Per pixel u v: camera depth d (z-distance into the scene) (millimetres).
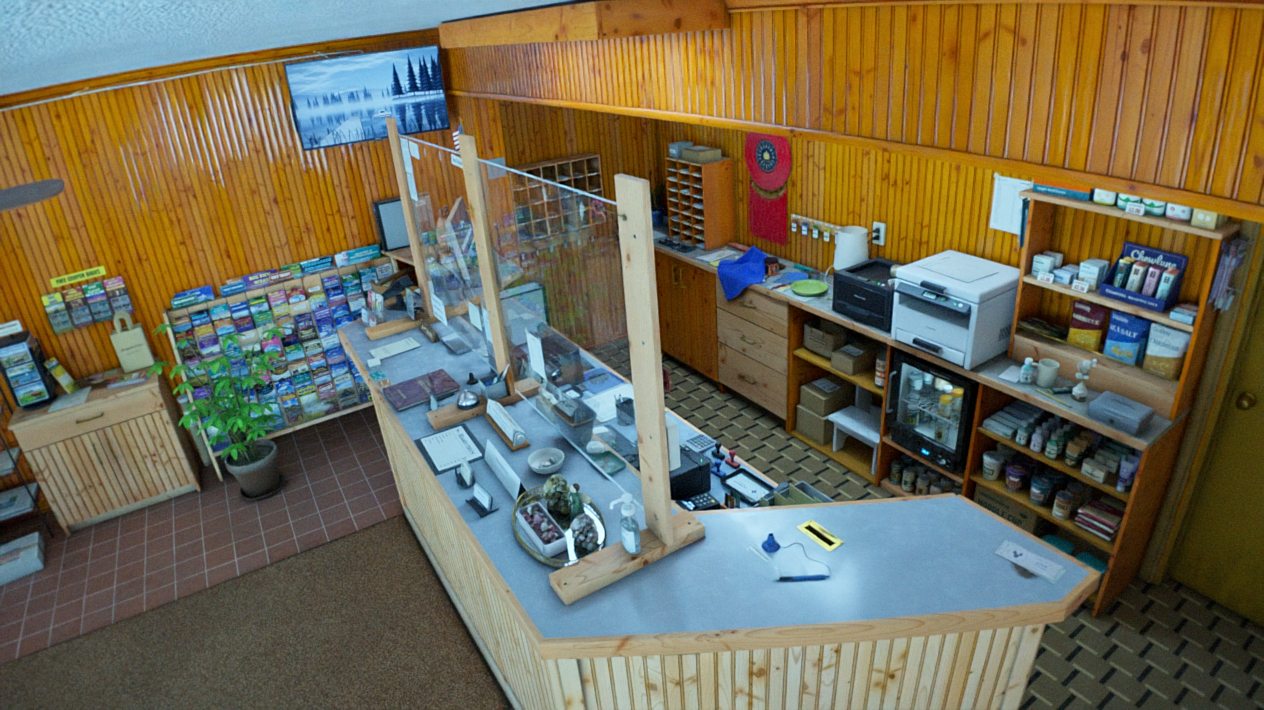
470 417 2570
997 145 1439
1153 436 2413
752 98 2040
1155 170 1183
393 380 2903
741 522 1950
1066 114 1294
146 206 3823
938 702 1913
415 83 4071
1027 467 3012
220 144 3939
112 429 3707
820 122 1846
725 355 4560
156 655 2924
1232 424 2527
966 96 1466
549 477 2036
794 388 4133
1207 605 2738
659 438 1686
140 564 3508
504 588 1781
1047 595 1599
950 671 1857
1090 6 1189
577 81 2883
